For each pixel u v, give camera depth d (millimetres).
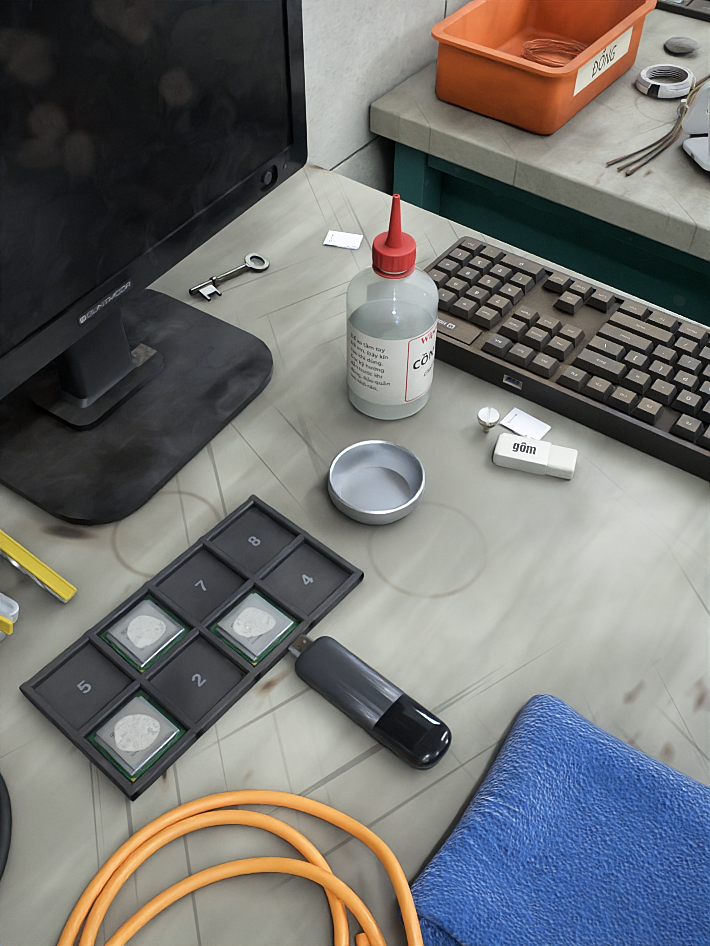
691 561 596
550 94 899
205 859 475
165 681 536
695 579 587
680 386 669
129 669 536
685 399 655
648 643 557
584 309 740
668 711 528
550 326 708
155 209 617
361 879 469
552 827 475
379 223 838
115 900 462
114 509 611
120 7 521
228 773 505
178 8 558
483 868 458
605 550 602
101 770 502
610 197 873
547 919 447
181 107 597
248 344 717
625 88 1000
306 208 853
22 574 590
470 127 947
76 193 553
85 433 656
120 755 503
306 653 538
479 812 470
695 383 671
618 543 605
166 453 643
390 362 631
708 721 524
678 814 478
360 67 944
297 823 487
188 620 557
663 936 442
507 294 735
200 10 574
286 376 708
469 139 932
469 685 539
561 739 496
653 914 449
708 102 854
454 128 946
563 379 670
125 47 537
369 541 607
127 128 565
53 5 484
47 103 507
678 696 534
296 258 804
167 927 454
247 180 685
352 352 644
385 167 1072
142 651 544
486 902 446
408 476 636
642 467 648
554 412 683
